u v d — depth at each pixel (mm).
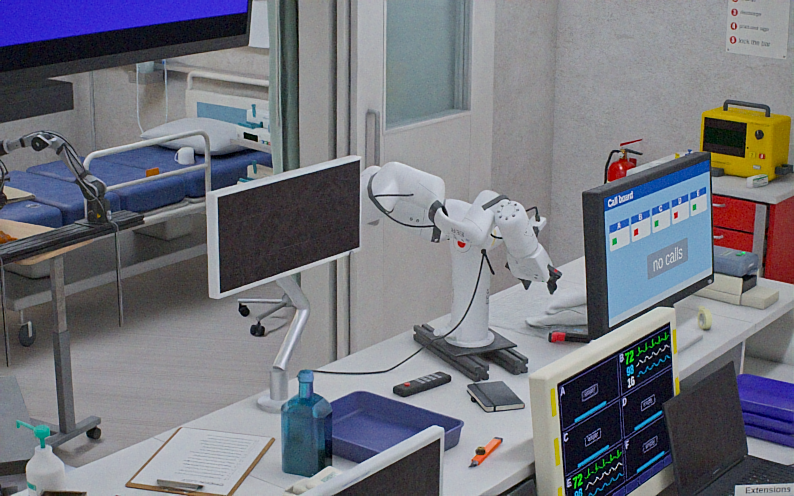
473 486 2852
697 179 3722
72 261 7073
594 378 3025
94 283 6842
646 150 6572
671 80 6409
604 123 6683
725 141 5845
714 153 5893
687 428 3321
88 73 8970
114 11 2250
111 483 2836
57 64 2190
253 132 6685
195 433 3081
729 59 6202
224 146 7434
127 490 2807
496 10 6294
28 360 6423
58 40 2175
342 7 5326
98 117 8997
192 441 3039
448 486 2852
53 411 5847
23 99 2152
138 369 6343
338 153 5496
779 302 4023
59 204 6545
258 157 7514
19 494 2772
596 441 3046
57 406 5901
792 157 6113
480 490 2835
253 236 3008
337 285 5651
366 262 5643
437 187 3408
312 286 5733
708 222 3795
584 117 6746
